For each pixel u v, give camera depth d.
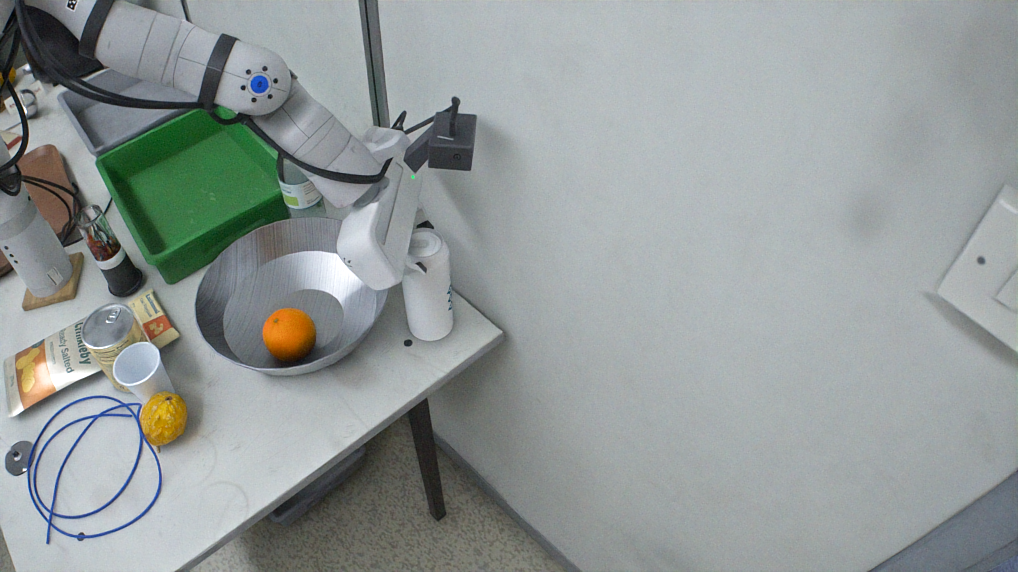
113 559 0.622
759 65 0.405
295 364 0.808
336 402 0.796
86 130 1.235
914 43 0.311
